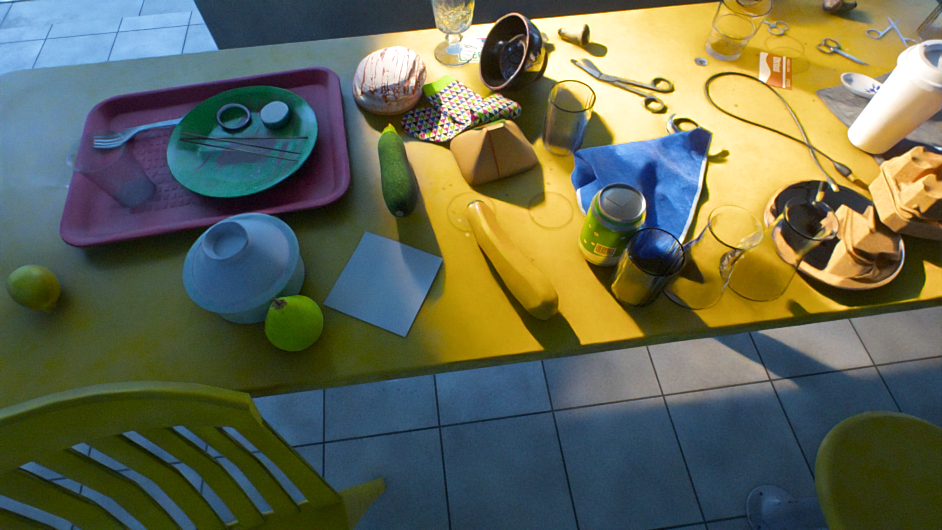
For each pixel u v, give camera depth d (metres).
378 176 0.761
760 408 1.305
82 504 0.658
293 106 0.806
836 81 0.852
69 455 0.579
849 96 0.827
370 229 0.713
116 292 0.668
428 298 0.657
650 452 1.255
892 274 0.651
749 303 0.647
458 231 0.709
